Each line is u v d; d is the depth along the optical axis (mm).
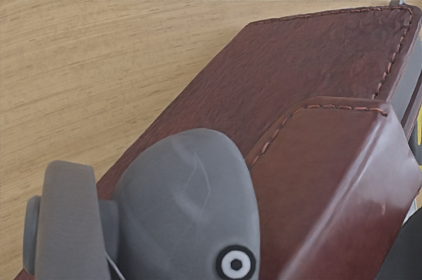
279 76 103
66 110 116
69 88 115
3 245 104
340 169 63
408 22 86
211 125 104
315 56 100
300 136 76
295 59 106
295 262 54
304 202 62
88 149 122
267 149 79
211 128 102
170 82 139
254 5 162
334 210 58
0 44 98
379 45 87
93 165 124
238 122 97
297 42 114
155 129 122
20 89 105
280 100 94
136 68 130
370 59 85
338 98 78
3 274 104
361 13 105
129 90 129
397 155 68
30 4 102
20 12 101
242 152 86
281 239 59
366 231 62
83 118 120
